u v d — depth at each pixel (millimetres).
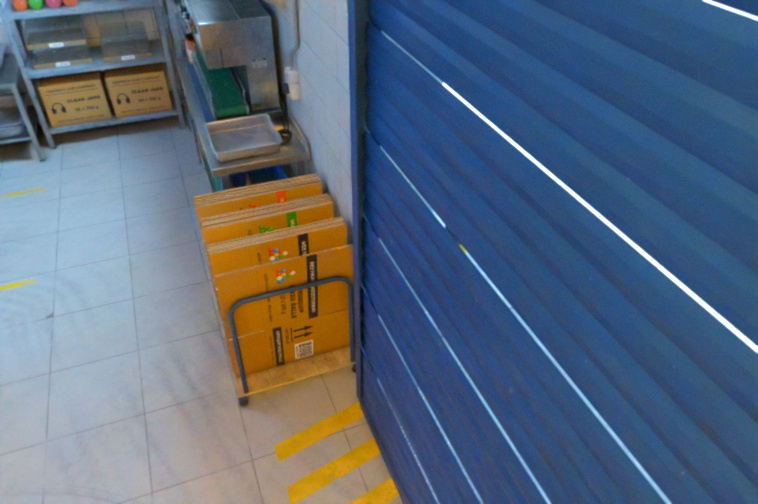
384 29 1569
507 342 1275
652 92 763
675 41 712
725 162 687
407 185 1621
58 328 3016
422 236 1594
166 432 2541
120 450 2471
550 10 925
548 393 1154
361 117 1843
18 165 4281
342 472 2400
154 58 4378
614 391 972
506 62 1060
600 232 912
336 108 2261
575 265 988
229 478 2376
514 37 1025
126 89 4458
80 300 3179
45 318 3072
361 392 2637
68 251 3507
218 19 2775
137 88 4482
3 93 4533
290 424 2577
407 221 1670
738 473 766
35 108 4257
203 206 2486
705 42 674
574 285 1002
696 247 754
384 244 1934
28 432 2536
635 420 936
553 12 919
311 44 2394
